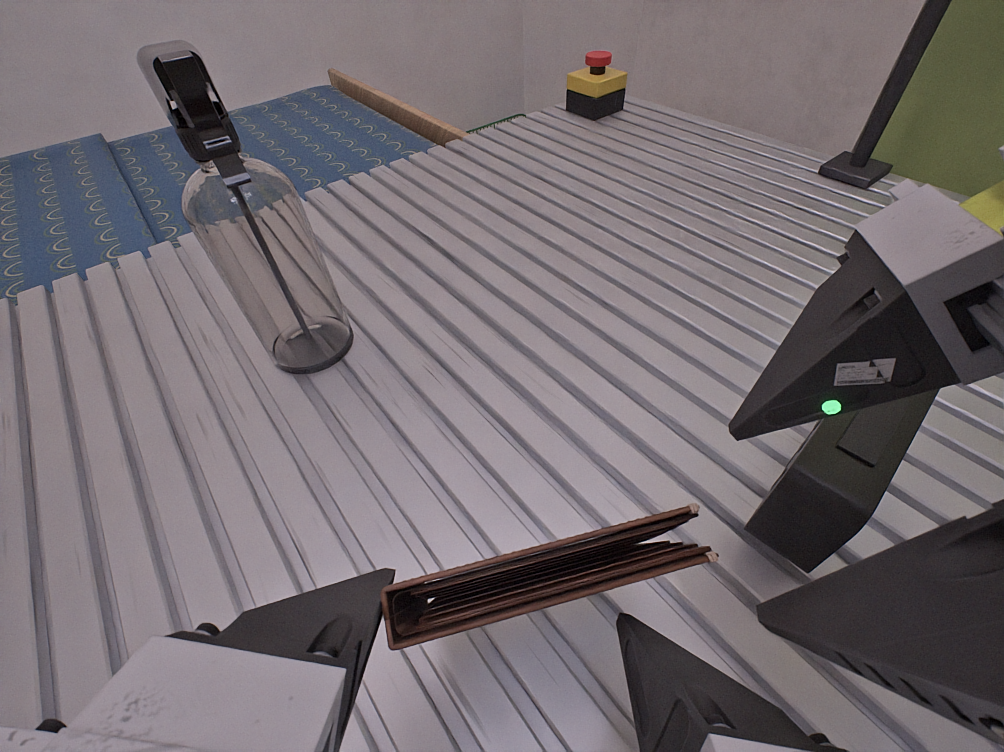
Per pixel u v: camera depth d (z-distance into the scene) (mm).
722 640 250
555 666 243
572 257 499
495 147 689
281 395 380
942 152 635
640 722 140
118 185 989
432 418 371
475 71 1820
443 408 362
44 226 897
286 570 283
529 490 312
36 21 1091
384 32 1549
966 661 73
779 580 266
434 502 309
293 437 365
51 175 1058
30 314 470
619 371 379
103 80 1212
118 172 1035
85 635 264
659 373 382
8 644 263
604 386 369
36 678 252
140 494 330
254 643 106
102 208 921
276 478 327
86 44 1159
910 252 125
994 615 73
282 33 1385
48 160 1115
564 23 1679
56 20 1108
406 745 224
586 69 744
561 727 226
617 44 1556
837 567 269
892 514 288
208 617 268
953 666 75
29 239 865
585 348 399
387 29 1550
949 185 646
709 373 382
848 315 138
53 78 1157
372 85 1619
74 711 240
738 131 685
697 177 596
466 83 1825
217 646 100
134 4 1171
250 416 366
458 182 619
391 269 492
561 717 228
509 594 154
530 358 409
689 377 371
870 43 639
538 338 410
